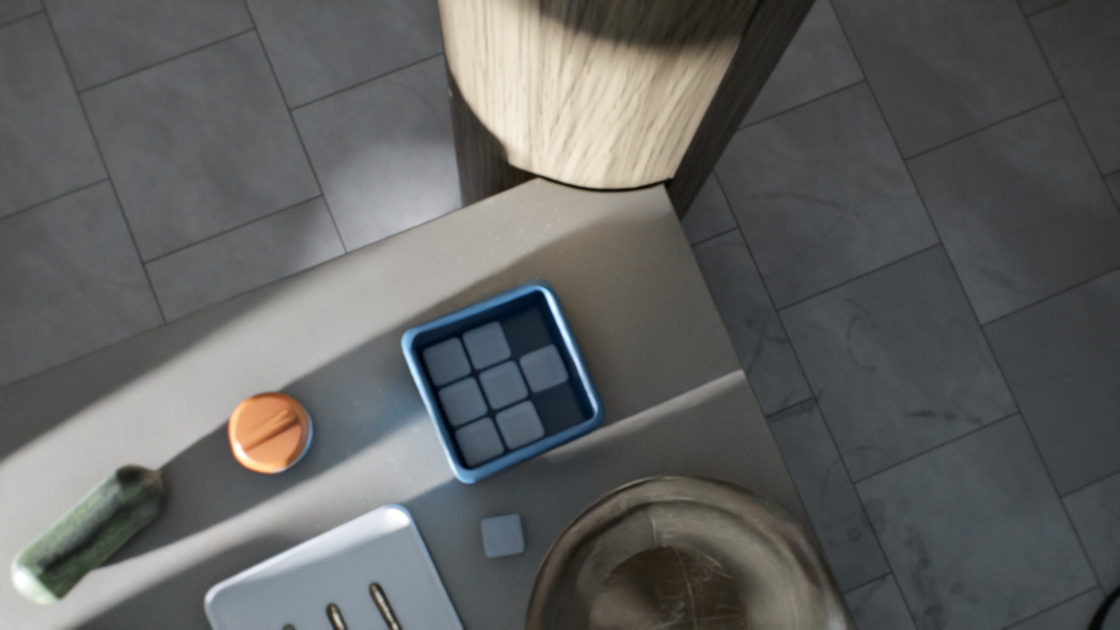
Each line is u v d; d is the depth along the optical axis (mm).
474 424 1181
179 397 1176
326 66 2158
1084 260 2190
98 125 2120
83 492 1158
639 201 1230
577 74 939
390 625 1148
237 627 1141
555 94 997
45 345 2062
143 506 1116
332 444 1178
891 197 2185
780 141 2188
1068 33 2250
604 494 1187
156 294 2085
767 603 1156
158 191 2110
